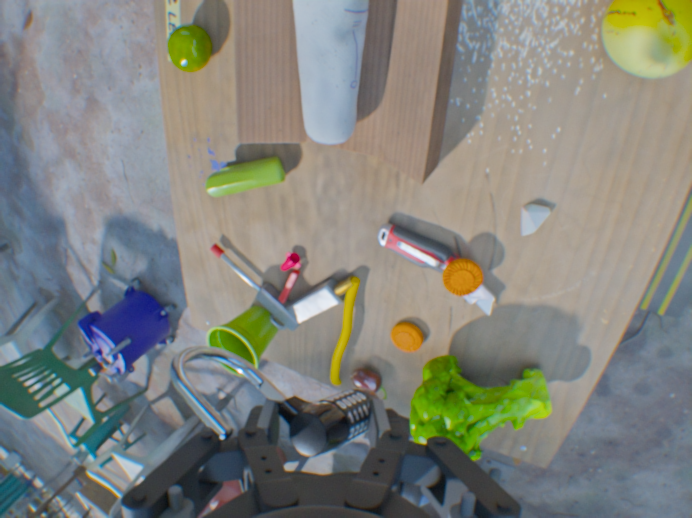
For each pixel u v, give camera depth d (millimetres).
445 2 349
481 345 568
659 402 1315
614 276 447
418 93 410
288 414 216
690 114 345
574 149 411
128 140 1885
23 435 6384
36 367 2357
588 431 1499
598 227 433
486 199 477
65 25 1744
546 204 449
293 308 657
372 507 130
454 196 493
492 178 463
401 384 666
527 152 434
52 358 2480
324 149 540
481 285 513
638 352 1280
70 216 2411
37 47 1896
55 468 6316
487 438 639
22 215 2719
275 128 513
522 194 456
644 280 433
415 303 585
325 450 206
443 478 181
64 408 4274
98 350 2077
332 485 155
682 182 374
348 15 379
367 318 635
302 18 387
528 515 1852
